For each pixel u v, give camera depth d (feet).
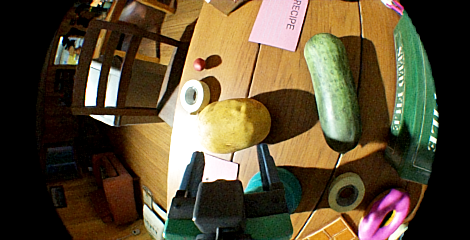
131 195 5.599
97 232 3.778
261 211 0.285
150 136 5.388
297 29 0.660
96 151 7.418
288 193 0.593
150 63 3.440
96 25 1.161
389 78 0.457
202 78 0.952
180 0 4.567
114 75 2.160
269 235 0.232
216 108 0.665
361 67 0.537
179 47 2.378
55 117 8.911
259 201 0.308
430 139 0.195
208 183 0.296
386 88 0.473
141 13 6.174
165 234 0.242
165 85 2.555
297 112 0.701
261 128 0.621
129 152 6.543
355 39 0.528
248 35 0.795
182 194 0.369
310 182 0.675
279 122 0.744
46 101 7.097
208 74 0.929
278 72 0.733
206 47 0.932
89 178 6.918
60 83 8.550
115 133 7.530
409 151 0.265
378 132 0.508
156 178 5.414
